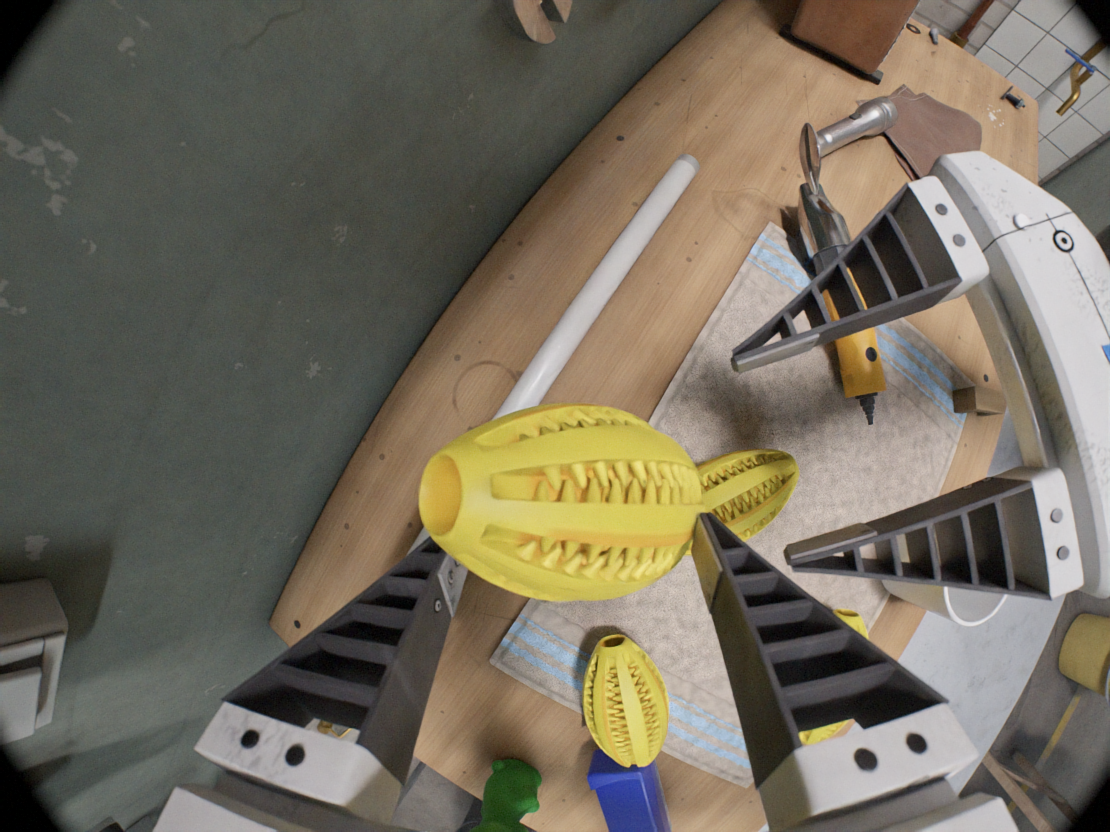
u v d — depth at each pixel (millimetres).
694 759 288
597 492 102
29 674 81
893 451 311
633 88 402
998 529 75
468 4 172
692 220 367
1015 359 80
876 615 289
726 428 333
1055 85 513
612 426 117
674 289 359
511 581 107
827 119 371
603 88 362
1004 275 78
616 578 112
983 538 83
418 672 84
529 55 246
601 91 363
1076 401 62
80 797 146
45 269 79
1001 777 630
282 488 296
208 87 99
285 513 315
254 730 52
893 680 60
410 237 280
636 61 374
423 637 90
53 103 56
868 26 300
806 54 391
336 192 197
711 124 383
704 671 303
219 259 154
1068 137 580
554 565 101
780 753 55
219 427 206
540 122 320
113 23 57
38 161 61
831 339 119
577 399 354
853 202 353
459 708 324
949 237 85
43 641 91
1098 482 57
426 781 1121
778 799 51
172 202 116
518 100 275
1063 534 63
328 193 192
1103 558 55
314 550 360
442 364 372
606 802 252
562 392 356
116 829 122
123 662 176
